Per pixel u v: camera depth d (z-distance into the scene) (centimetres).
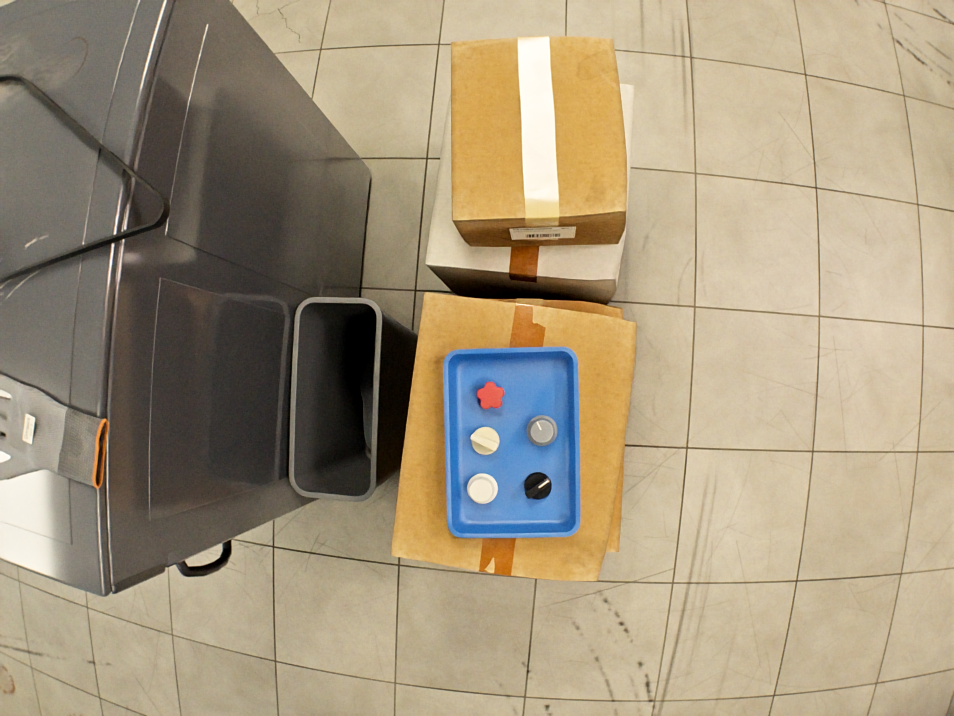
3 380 60.6
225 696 156.0
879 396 146.2
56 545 59.9
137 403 67.7
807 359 148.7
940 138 148.2
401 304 158.4
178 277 75.7
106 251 61.3
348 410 143.7
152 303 70.1
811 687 142.2
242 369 95.7
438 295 98.7
